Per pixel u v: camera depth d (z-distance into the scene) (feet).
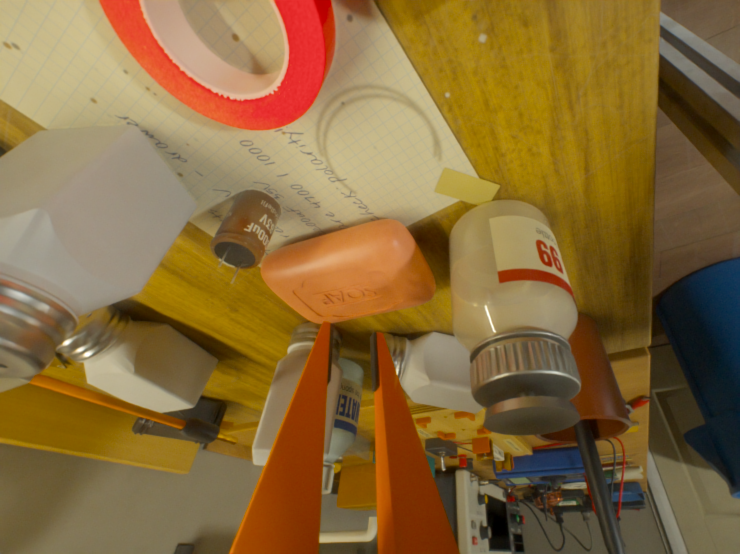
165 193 0.516
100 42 0.402
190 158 0.519
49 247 0.368
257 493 0.342
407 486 0.420
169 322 0.886
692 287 4.707
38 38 0.398
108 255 0.426
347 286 0.622
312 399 0.443
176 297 0.801
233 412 1.438
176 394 0.862
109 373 0.775
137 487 1.433
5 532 1.103
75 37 0.398
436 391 0.854
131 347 0.792
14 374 0.377
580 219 0.620
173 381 0.861
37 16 0.382
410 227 0.633
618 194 0.577
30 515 1.158
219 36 0.397
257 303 0.821
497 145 0.507
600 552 5.180
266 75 0.421
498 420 0.454
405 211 0.600
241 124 0.415
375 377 0.525
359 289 0.628
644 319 0.883
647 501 5.272
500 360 0.428
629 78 0.437
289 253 0.608
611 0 0.375
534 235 0.521
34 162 0.420
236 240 0.496
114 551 1.318
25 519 1.146
